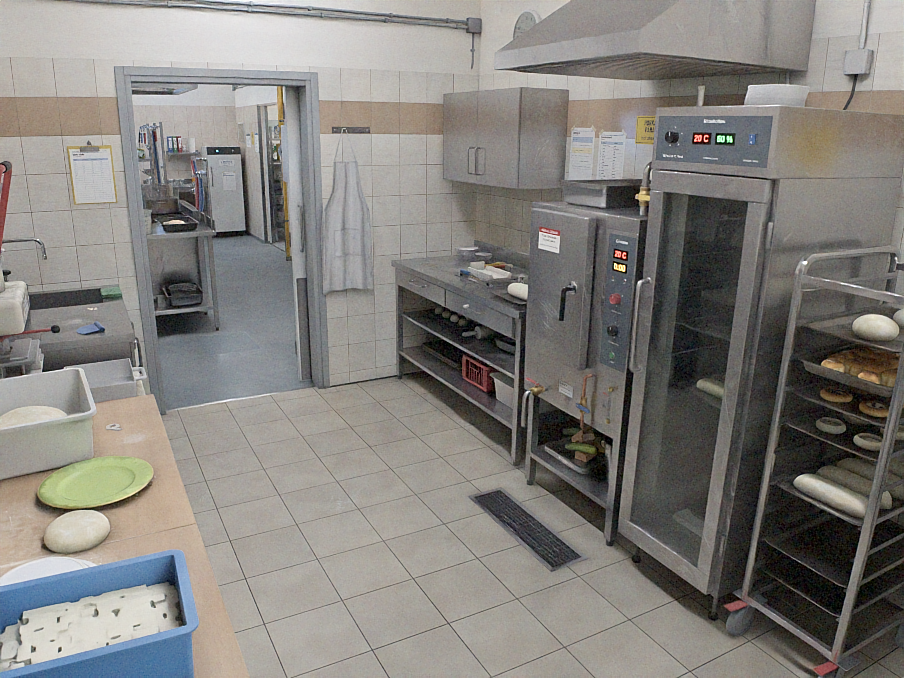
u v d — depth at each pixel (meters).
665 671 2.281
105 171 3.785
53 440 1.757
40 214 3.692
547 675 2.266
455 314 4.845
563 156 4.013
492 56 4.561
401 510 3.269
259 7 3.948
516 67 2.853
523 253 4.501
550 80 4.051
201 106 11.303
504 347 4.045
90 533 1.445
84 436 1.798
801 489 2.215
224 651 1.169
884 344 1.951
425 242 4.878
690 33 2.296
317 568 2.820
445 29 4.528
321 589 2.689
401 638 2.431
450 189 4.861
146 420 2.104
